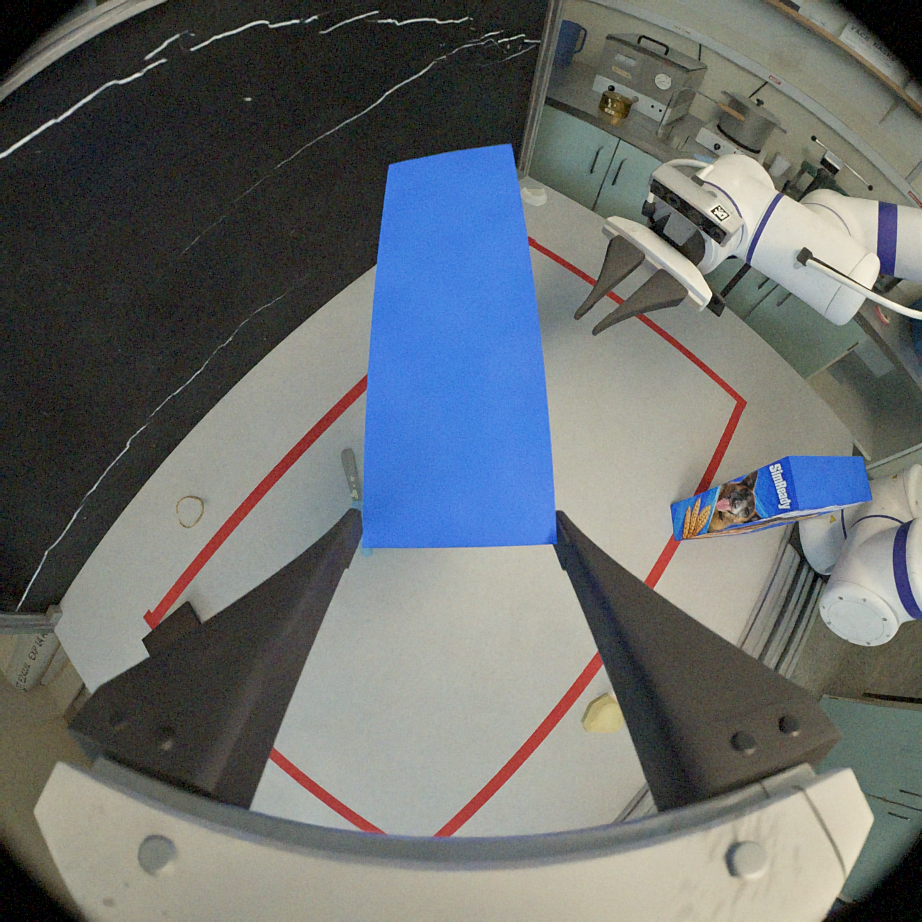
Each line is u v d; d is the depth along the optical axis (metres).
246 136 0.376
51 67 0.115
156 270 0.415
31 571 0.452
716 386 0.794
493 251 0.158
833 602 0.436
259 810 0.480
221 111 0.319
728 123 0.810
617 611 0.084
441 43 0.451
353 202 0.636
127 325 0.428
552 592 0.640
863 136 0.585
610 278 0.320
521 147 0.885
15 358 0.288
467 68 0.539
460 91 0.583
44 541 0.462
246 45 0.264
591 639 0.618
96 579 0.579
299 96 0.382
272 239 0.555
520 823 0.507
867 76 0.405
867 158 0.632
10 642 0.751
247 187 0.443
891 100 0.400
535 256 0.871
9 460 0.340
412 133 0.599
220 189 0.410
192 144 0.325
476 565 0.648
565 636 0.618
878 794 0.528
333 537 0.118
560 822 0.508
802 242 0.270
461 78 0.553
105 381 0.447
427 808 0.511
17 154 0.152
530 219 0.917
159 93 0.238
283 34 0.282
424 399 0.150
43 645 0.805
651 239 0.323
